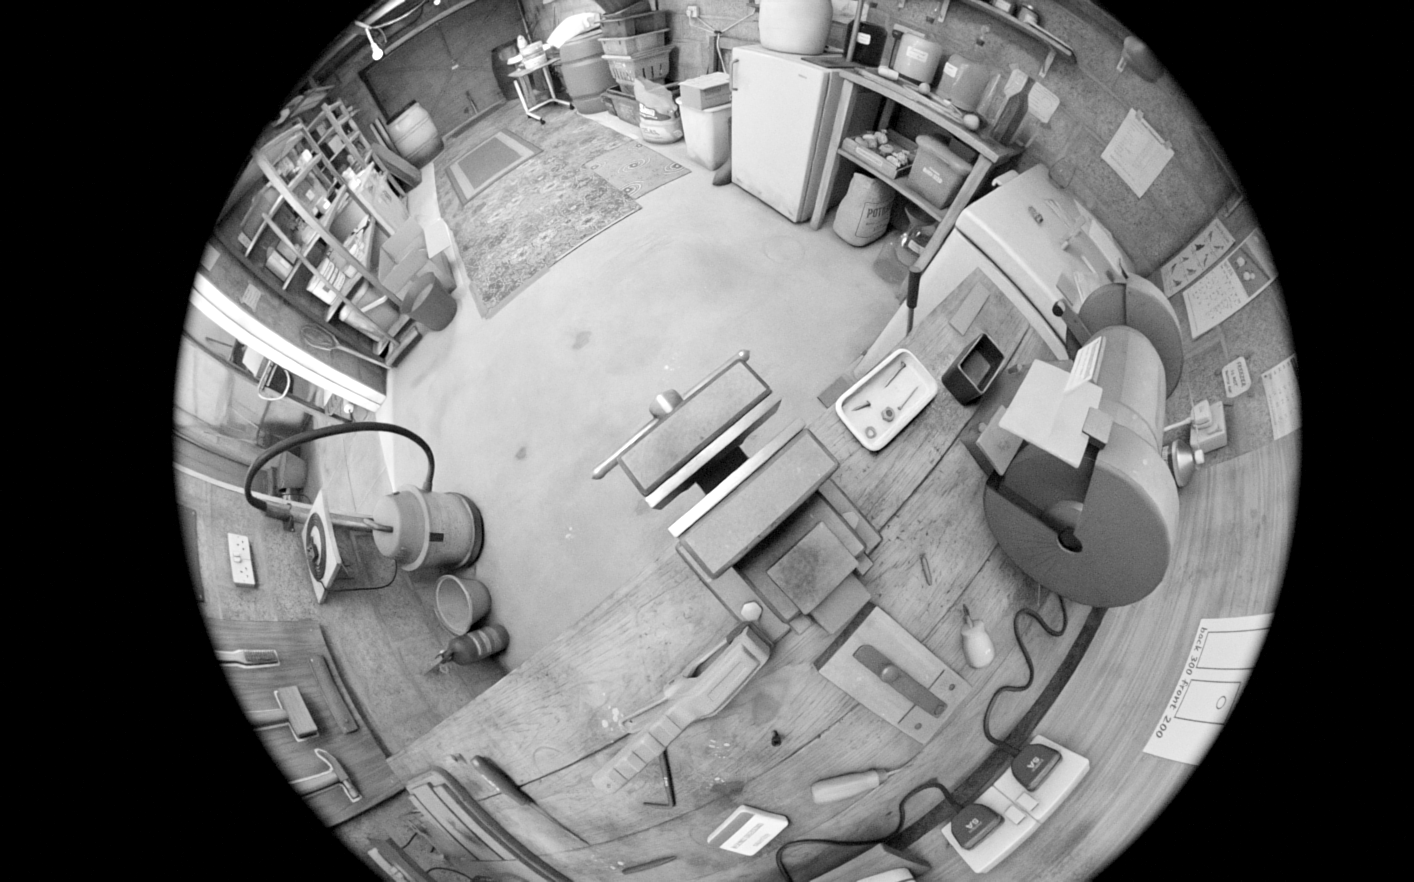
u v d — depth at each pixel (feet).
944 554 0.962
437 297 3.942
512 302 4.574
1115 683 0.431
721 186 5.257
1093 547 0.440
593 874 0.523
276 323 1.365
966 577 0.939
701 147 4.937
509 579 3.519
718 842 0.618
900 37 1.968
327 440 3.896
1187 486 0.551
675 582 0.940
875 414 1.067
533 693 0.815
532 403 4.123
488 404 4.116
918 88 2.119
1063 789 0.255
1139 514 0.302
